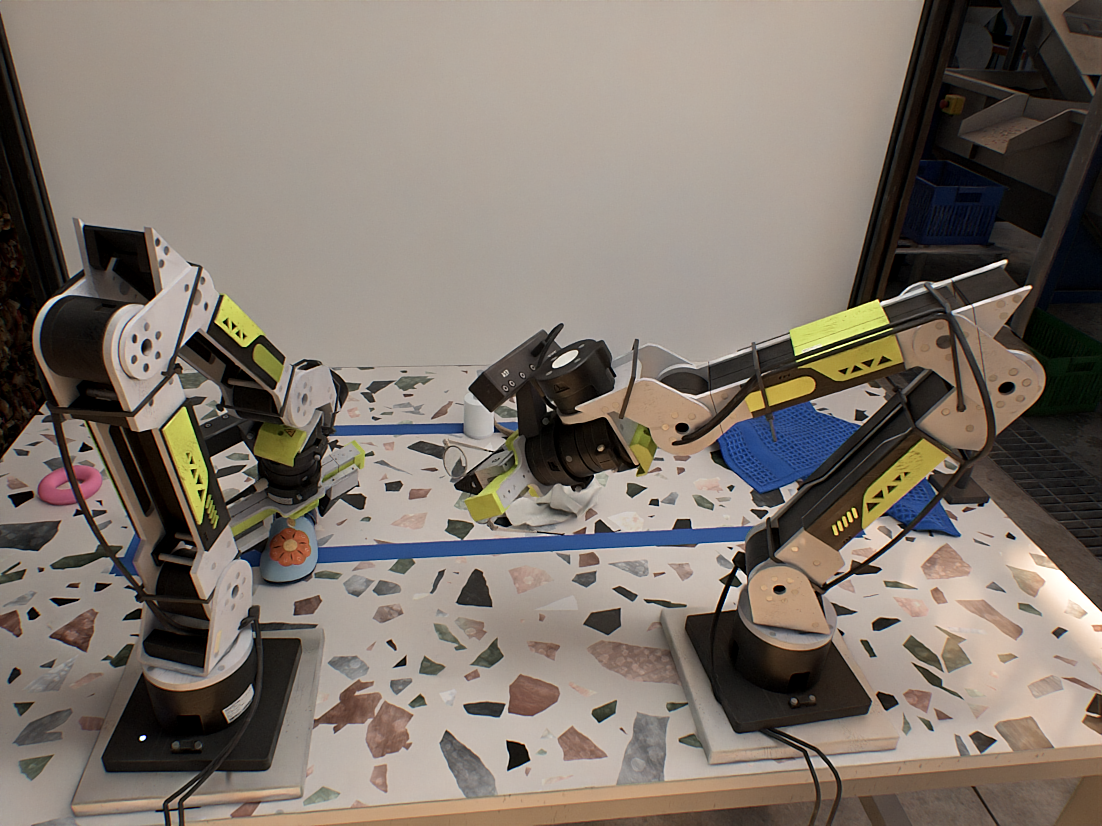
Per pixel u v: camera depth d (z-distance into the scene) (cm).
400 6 114.3
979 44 478.2
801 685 81.4
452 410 130.6
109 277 59.6
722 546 104.7
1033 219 379.7
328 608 92.2
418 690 82.9
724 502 112.8
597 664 86.9
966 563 104.0
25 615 89.2
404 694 82.4
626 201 132.5
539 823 78.0
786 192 135.1
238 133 120.1
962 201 353.3
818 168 133.7
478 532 104.8
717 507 111.7
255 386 76.0
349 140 122.5
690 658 85.8
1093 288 339.2
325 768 74.9
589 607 94.2
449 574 97.9
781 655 78.1
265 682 78.8
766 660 79.1
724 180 132.8
